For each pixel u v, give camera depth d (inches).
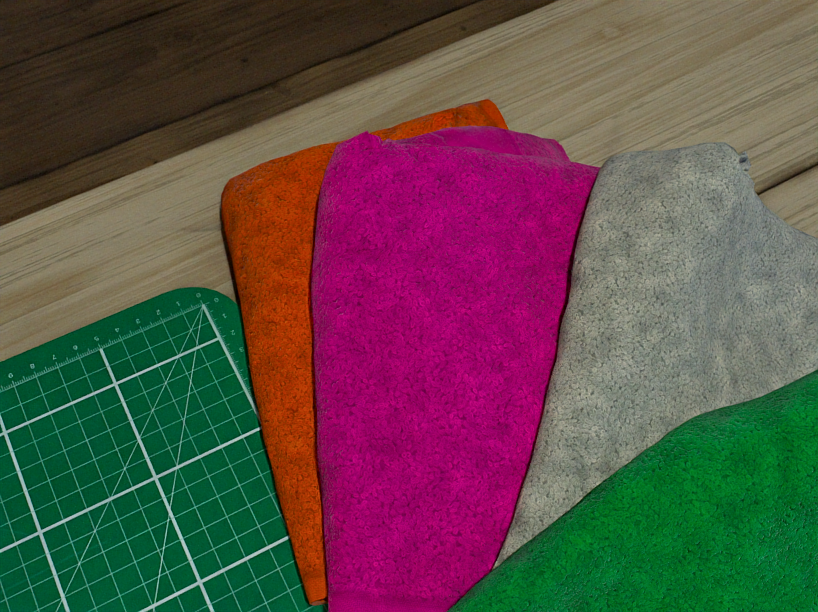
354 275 15.37
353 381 14.85
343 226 15.64
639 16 22.12
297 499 15.06
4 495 15.86
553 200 16.49
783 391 14.21
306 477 15.16
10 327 17.63
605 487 13.65
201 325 17.57
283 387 15.81
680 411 14.59
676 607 13.50
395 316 15.03
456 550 14.27
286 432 15.53
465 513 14.29
